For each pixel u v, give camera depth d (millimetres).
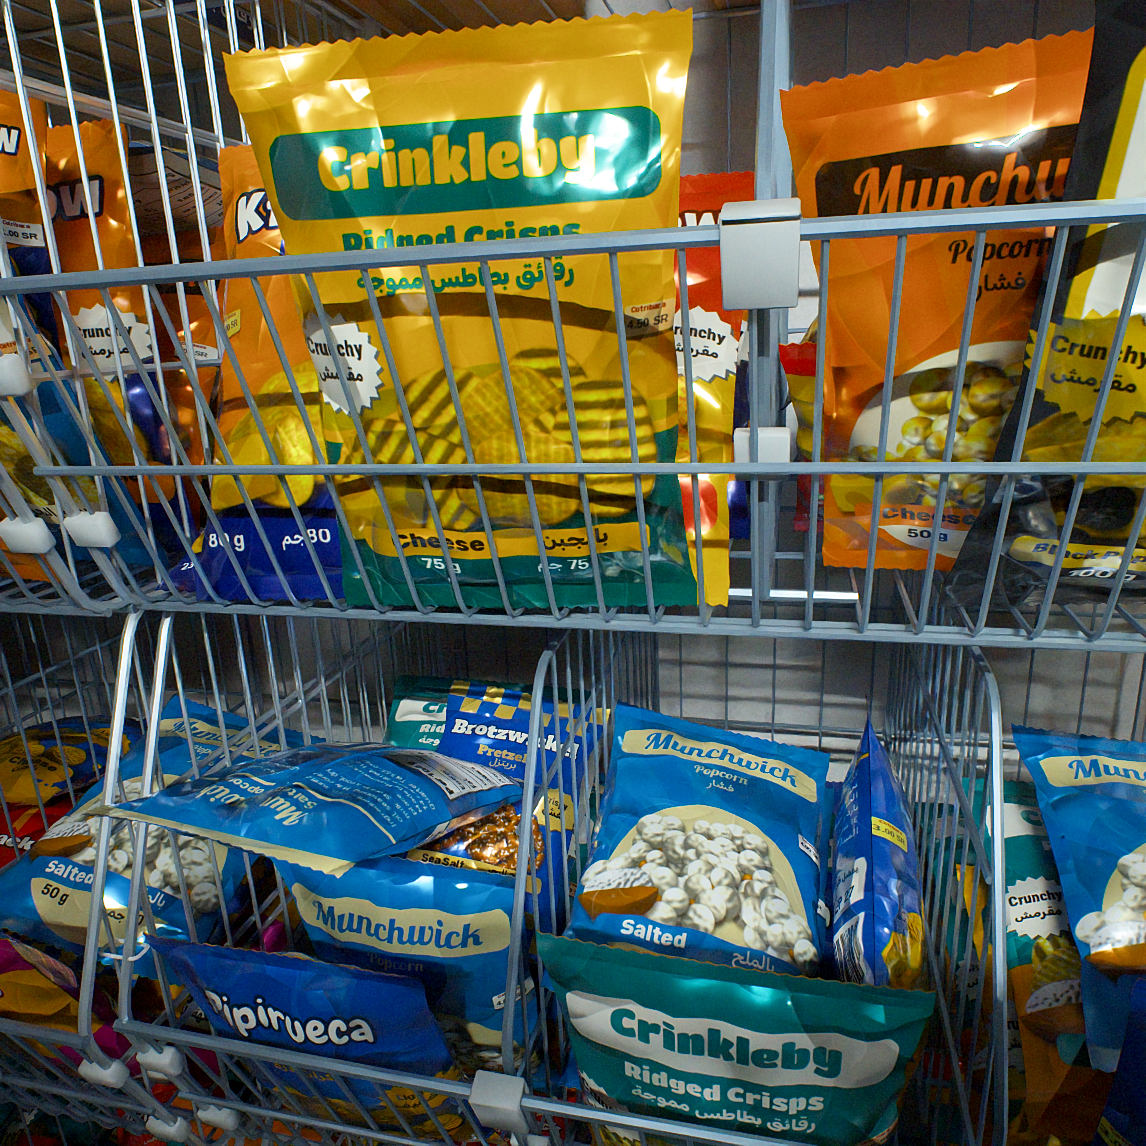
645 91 318
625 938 500
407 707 766
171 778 665
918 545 450
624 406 365
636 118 321
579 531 396
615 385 359
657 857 535
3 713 1226
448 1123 525
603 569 417
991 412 369
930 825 835
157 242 658
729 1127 421
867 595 370
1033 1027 501
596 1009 422
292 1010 457
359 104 332
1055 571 344
